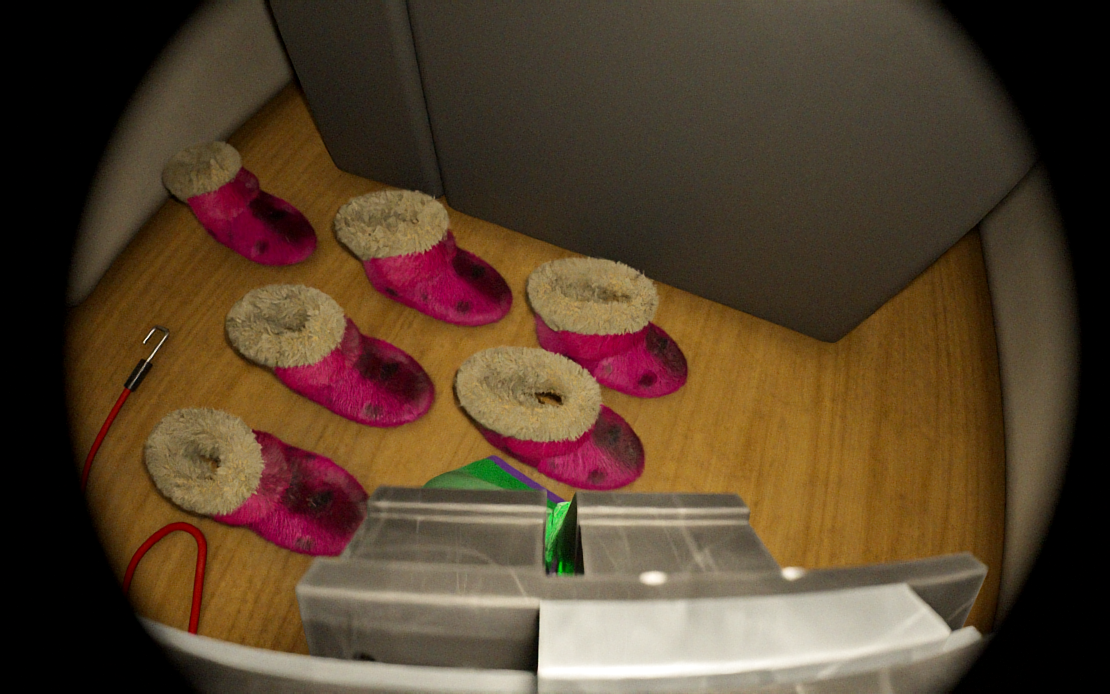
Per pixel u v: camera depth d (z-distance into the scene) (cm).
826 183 32.9
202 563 33.4
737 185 36.3
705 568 5.2
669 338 43.3
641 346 40.4
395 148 47.1
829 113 28.4
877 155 29.4
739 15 25.4
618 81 32.3
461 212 52.9
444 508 6.0
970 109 23.8
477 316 44.1
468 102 38.7
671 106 32.5
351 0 32.9
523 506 6.1
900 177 30.0
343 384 36.4
